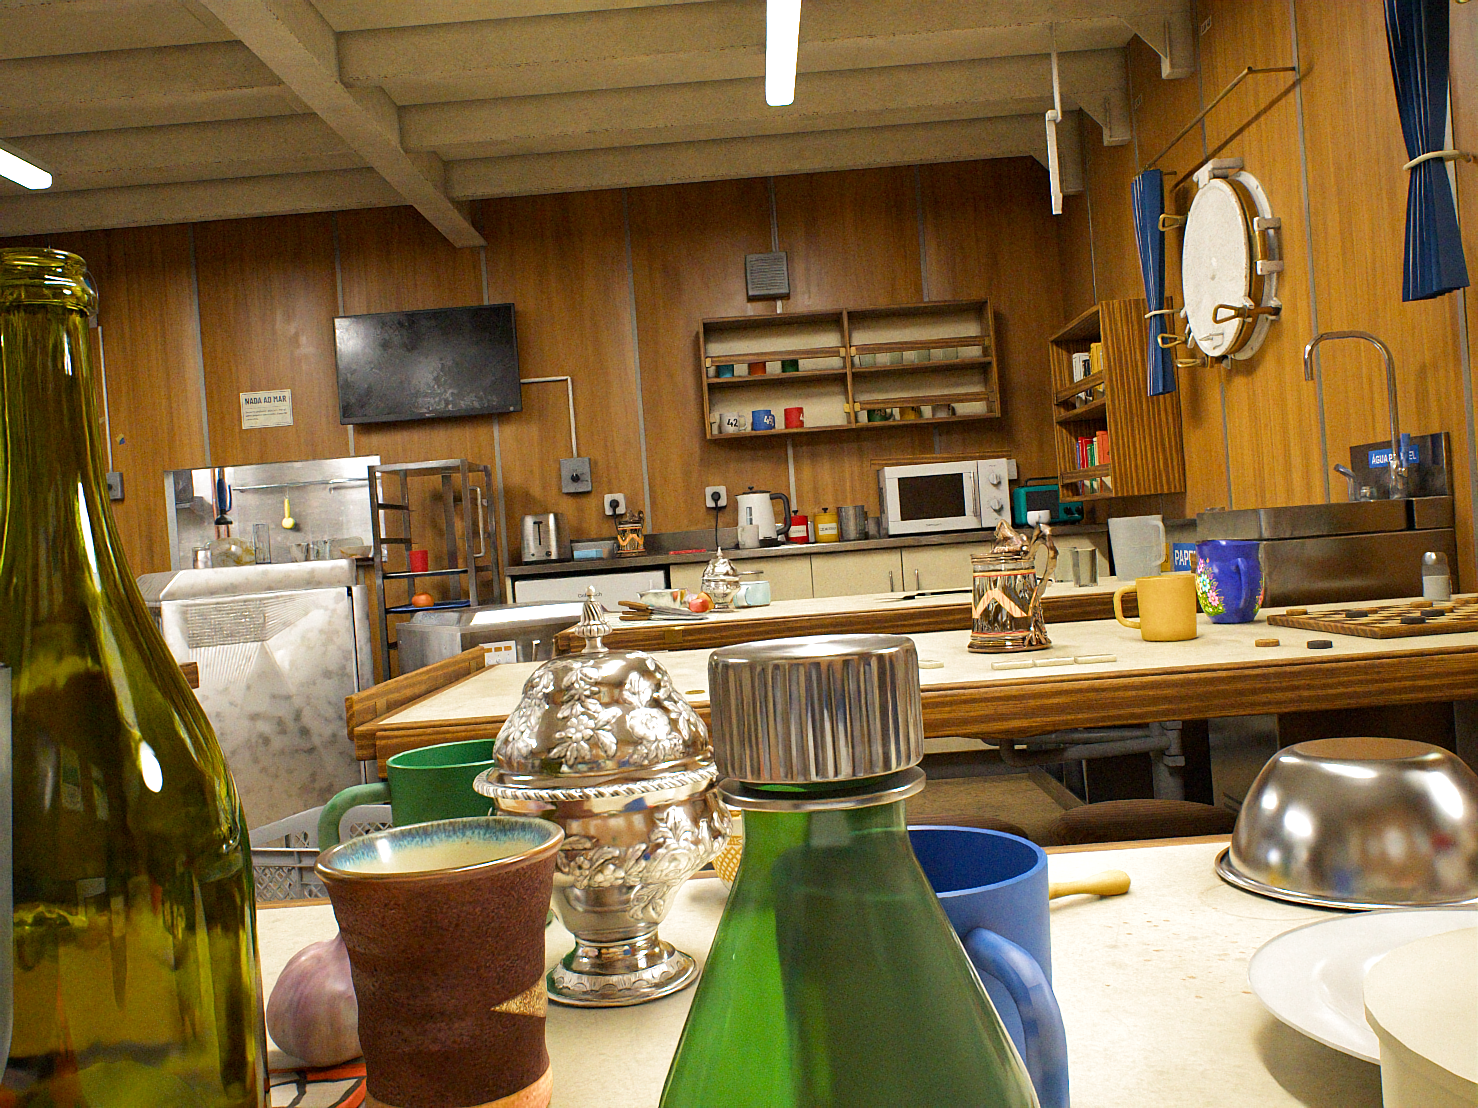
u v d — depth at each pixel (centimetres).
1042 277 518.1
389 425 523.2
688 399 521.0
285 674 401.1
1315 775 59.5
